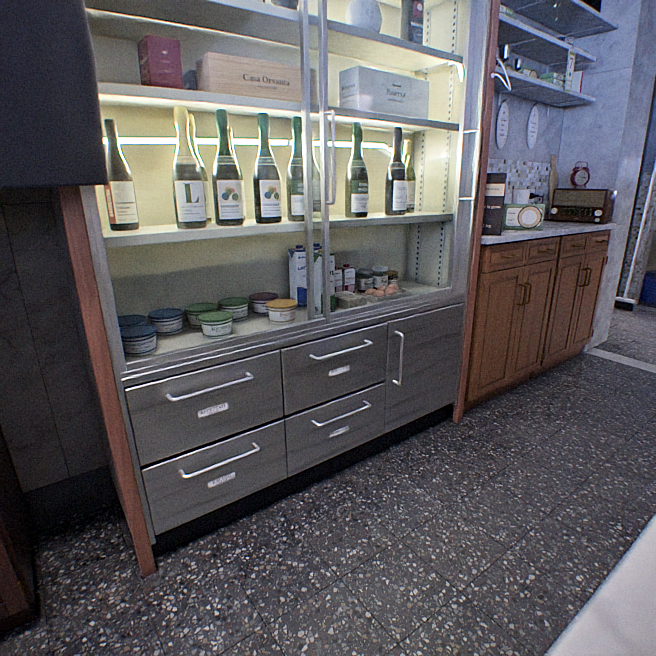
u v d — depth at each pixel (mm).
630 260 3944
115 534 1389
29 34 698
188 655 1012
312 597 1171
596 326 2933
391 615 1115
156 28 1193
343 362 1502
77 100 783
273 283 1661
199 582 1217
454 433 1968
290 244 1661
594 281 2605
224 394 1246
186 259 1432
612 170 2531
